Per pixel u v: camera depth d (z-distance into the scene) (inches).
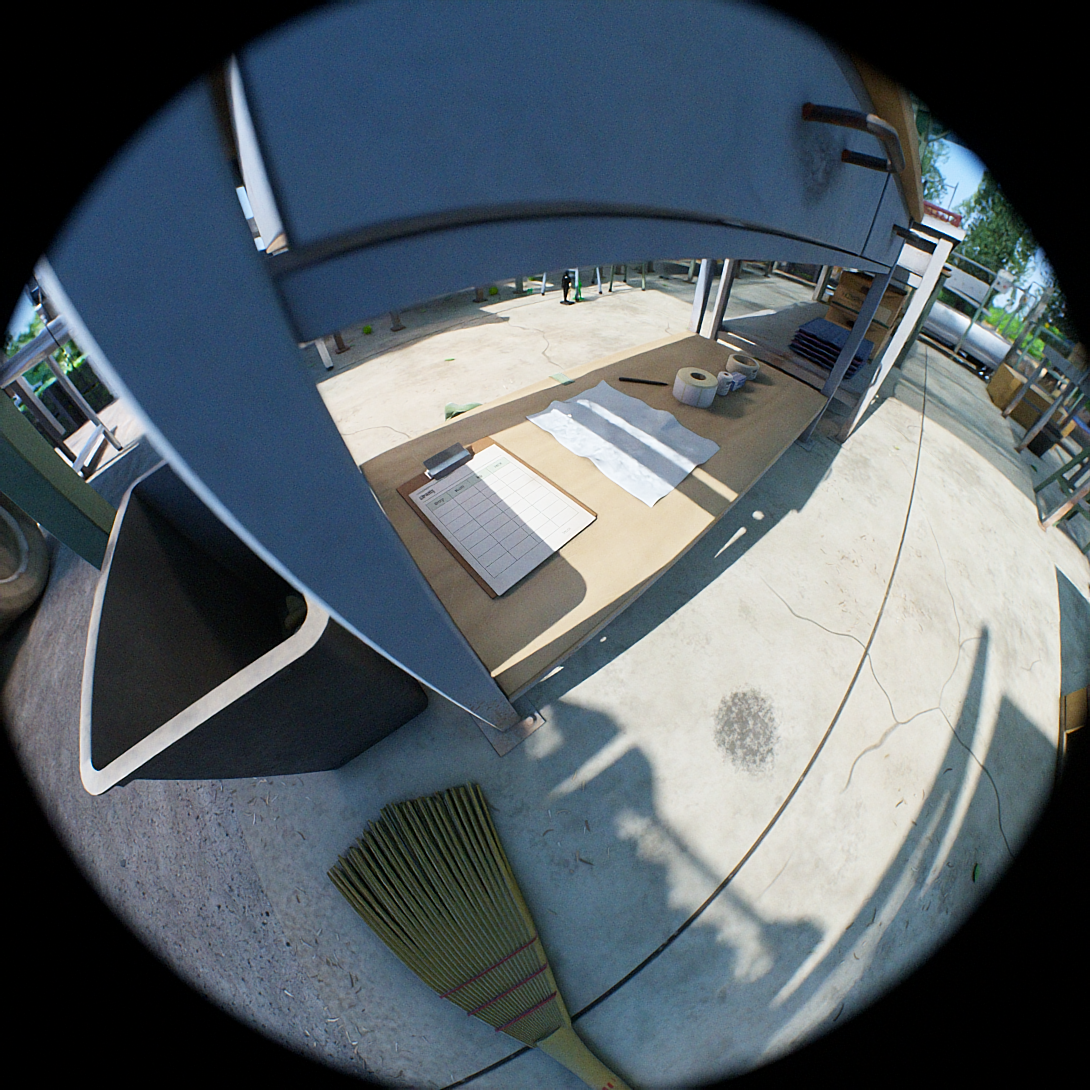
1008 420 55.74
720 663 23.36
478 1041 8.40
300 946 11.01
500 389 48.28
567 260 3.65
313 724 12.60
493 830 16.95
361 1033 7.81
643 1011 9.49
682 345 40.79
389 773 19.17
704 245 4.83
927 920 8.39
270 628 23.55
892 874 11.59
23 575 22.55
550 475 24.96
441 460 25.38
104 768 5.14
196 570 17.76
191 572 17.10
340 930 12.26
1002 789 11.89
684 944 12.03
